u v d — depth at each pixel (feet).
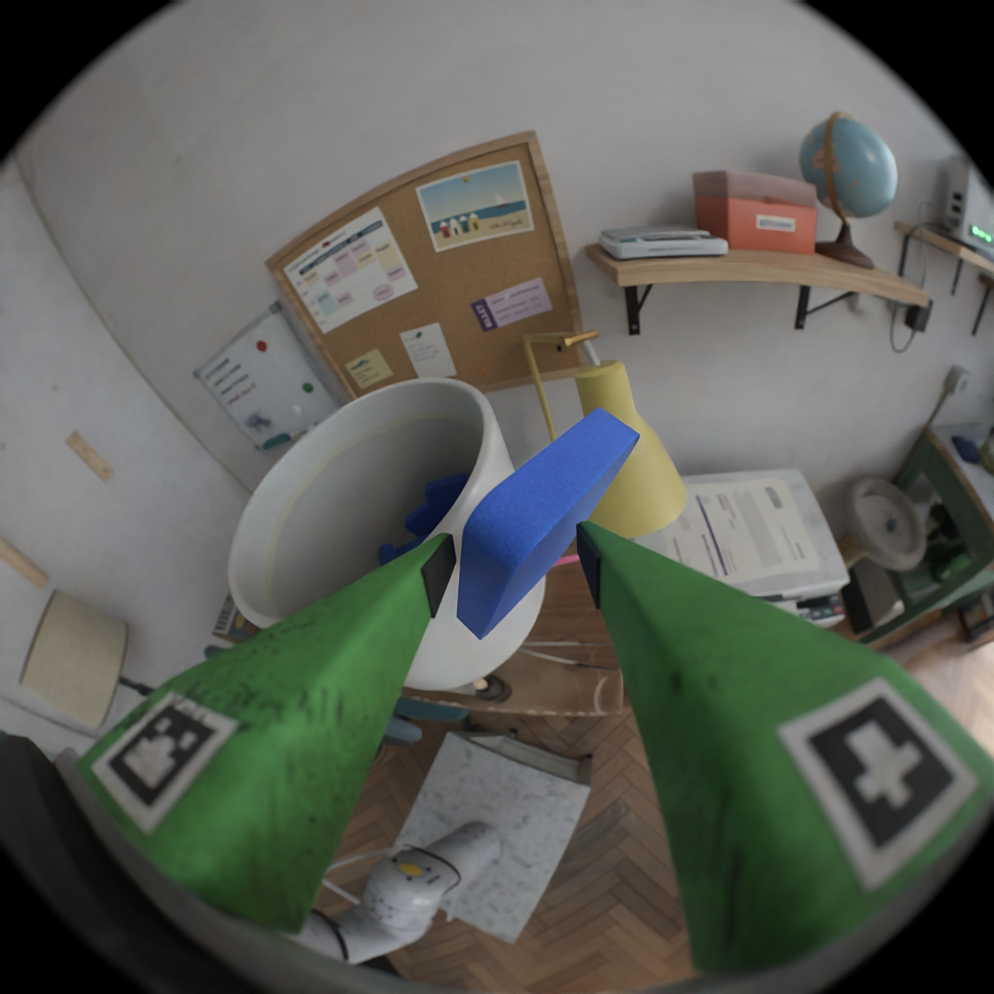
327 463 1.522
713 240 0.628
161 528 2.088
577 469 0.298
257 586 0.993
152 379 1.887
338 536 1.684
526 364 1.698
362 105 0.630
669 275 0.711
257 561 1.096
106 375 1.446
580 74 0.489
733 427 1.796
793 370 1.338
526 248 1.184
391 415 1.496
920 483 1.504
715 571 1.454
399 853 0.857
